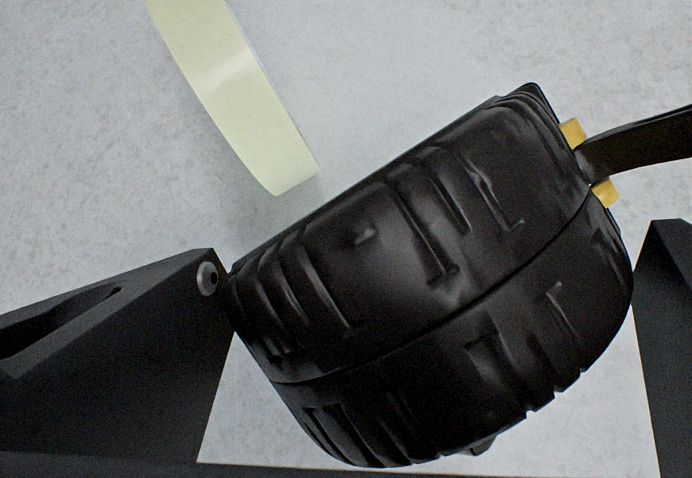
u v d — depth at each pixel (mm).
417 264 55
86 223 277
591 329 59
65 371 50
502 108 62
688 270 61
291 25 285
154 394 65
